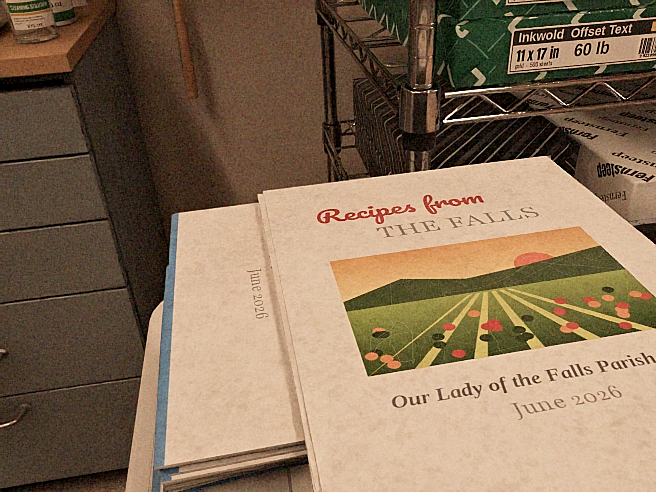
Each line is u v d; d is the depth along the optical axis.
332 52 1.092
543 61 0.553
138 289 1.061
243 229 0.400
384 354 0.279
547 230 0.364
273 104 1.342
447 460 0.228
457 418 0.245
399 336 0.289
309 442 0.240
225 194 1.438
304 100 1.349
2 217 0.893
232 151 1.385
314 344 0.288
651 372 0.261
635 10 0.544
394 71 1.348
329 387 0.263
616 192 0.696
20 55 0.781
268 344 0.302
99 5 1.065
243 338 0.307
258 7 1.231
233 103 1.327
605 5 0.537
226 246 0.383
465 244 0.355
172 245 0.387
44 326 1.005
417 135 0.571
